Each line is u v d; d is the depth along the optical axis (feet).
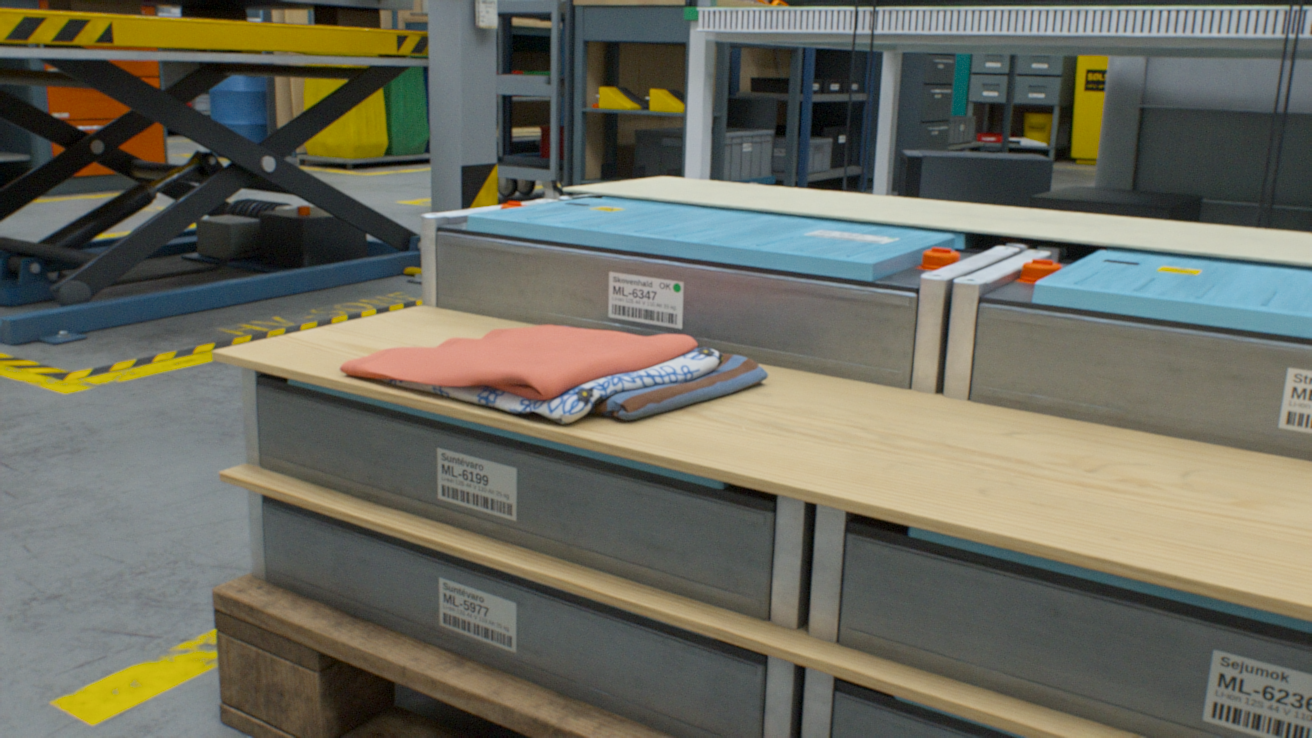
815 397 3.249
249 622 3.664
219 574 4.944
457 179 11.087
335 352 3.588
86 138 11.647
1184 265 3.434
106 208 10.608
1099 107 28.785
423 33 11.275
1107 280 3.142
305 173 10.826
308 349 3.615
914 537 2.525
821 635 2.691
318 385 3.489
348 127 22.390
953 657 2.525
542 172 16.636
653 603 2.851
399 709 3.825
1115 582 2.313
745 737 2.869
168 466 6.209
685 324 3.713
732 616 2.795
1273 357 2.822
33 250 9.976
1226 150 9.434
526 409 2.946
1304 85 9.059
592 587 2.928
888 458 2.755
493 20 10.928
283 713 3.659
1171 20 6.045
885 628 2.599
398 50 11.037
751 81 19.614
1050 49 9.540
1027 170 10.513
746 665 2.824
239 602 3.670
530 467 3.087
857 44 9.606
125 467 6.176
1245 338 2.851
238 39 9.552
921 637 2.556
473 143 11.130
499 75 16.939
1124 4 6.283
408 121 23.576
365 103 22.591
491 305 4.126
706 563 2.836
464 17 10.767
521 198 18.731
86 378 7.812
